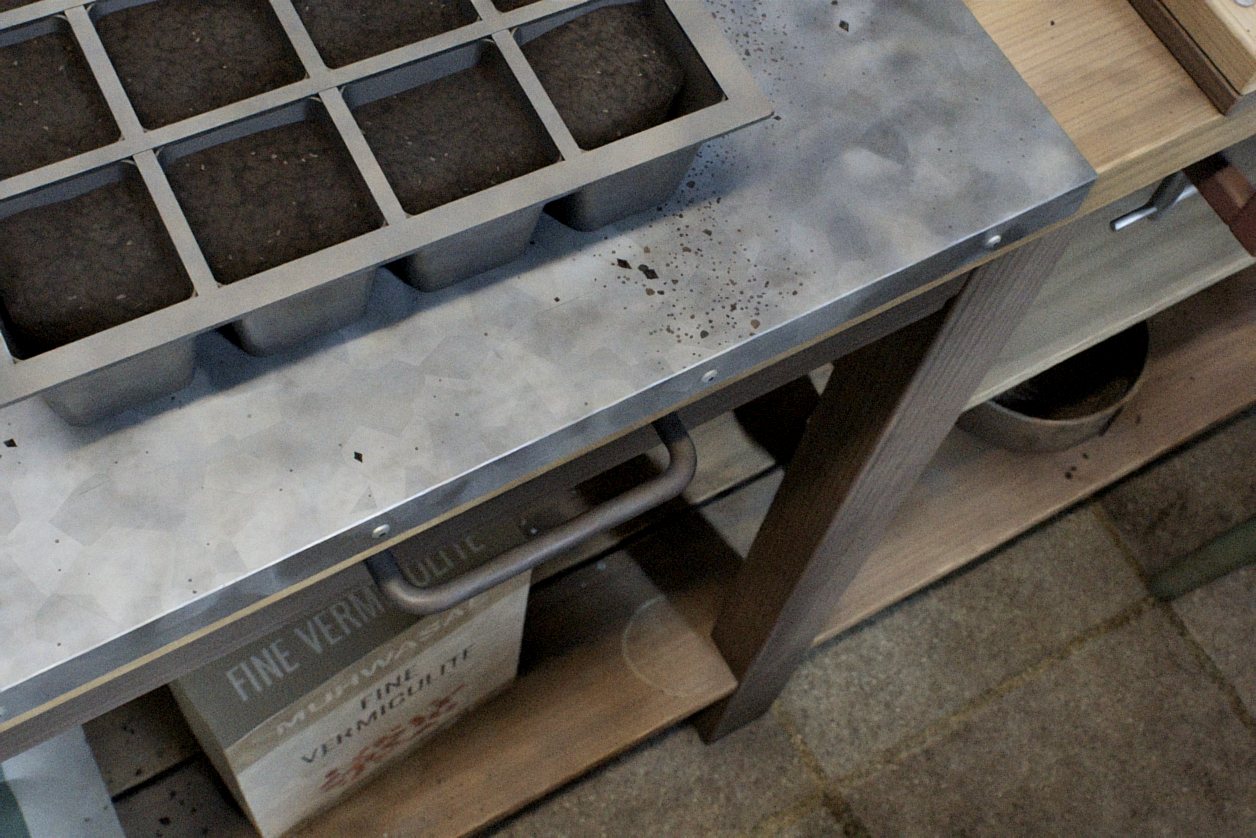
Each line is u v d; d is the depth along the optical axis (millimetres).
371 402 462
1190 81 556
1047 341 929
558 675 1145
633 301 488
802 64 537
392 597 521
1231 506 1471
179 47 451
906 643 1373
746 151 518
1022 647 1384
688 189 509
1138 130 543
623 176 467
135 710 1097
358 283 446
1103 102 547
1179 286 958
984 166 527
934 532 1232
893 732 1336
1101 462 1278
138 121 430
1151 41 562
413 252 424
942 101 537
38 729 532
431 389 466
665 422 560
